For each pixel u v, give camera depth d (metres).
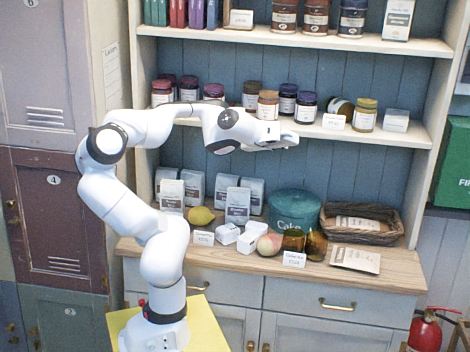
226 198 1.946
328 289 1.763
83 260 1.874
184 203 2.023
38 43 1.532
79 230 1.817
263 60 1.889
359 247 1.878
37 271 1.927
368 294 1.745
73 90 1.573
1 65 1.584
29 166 1.726
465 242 2.135
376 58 1.821
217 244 1.856
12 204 1.768
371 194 2.055
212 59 1.918
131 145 1.471
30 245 1.884
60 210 1.792
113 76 1.717
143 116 1.460
